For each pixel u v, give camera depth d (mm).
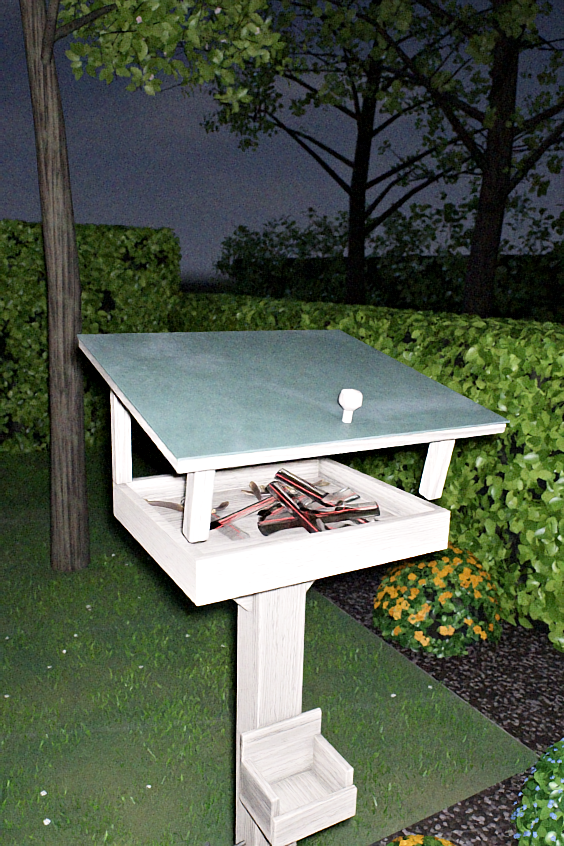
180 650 2524
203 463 616
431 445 839
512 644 2616
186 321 5568
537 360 2568
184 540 733
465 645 2591
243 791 905
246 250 27642
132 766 1911
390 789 1851
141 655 2482
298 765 951
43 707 2159
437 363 3114
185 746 1998
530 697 2277
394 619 2595
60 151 2703
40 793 1794
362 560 792
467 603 2525
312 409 751
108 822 1706
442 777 1901
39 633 2606
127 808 1755
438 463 834
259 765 915
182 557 717
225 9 3898
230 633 2656
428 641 2516
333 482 1052
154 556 800
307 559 751
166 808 1761
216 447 630
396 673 2413
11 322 4961
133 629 2663
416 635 2532
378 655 2528
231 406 728
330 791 924
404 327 3301
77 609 2779
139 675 2356
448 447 831
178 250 5488
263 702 907
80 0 3329
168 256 5433
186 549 709
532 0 7241
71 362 2937
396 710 2202
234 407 726
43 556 3292
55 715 2122
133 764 1896
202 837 1670
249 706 930
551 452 2605
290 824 841
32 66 2616
